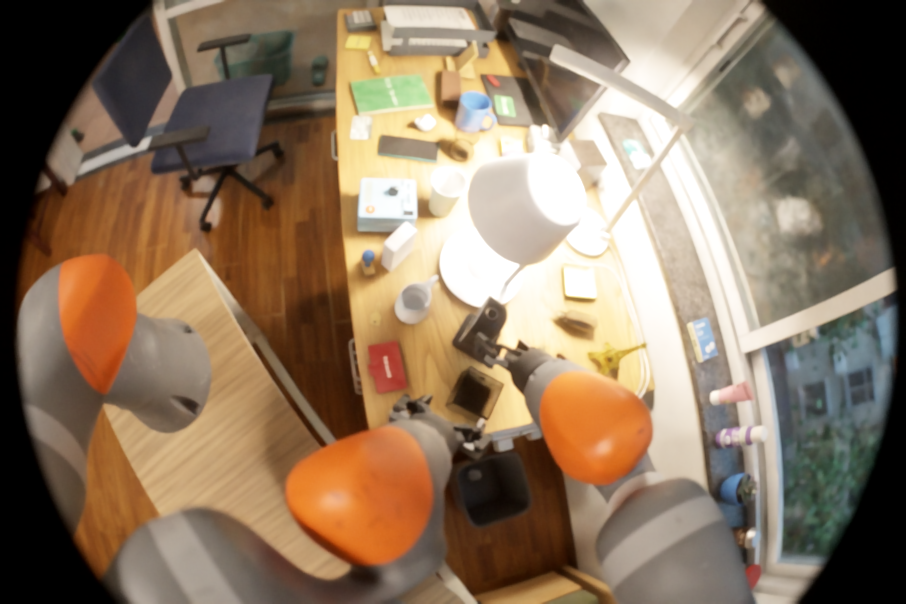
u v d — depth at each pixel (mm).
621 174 982
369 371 791
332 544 293
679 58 734
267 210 1604
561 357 892
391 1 1042
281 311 1527
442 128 1021
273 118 1764
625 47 808
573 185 610
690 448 839
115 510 1083
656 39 694
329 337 1545
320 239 1645
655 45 706
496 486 1522
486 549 1441
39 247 1125
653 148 964
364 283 855
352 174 922
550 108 942
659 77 816
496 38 1206
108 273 335
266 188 1652
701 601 228
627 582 276
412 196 859
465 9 1120
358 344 817
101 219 1396
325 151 1770
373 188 844
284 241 1607
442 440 451
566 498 1490
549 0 816
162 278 716
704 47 654
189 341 650
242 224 1582
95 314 298
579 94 822
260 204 1591
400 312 804
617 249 1036
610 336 955
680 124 586
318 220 1666
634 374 943
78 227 1343
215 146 1137
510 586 1371
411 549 314
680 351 868
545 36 881
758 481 718
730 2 497
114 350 327
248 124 1188
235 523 238
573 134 1156
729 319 814
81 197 1381
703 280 869
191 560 182
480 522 1260
